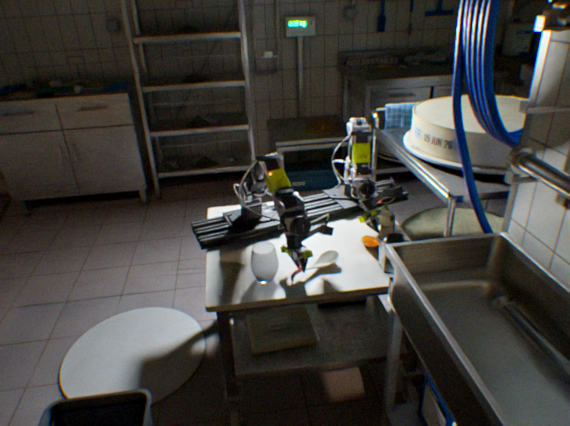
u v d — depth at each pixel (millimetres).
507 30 3726
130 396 1382
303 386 1900
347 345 1735
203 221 1872
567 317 1072
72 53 3446
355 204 1939
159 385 1923
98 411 1374
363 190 1701
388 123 2282
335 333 1797
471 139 1617
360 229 1837
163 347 2125
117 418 1395
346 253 1681
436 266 1322
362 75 3304
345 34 3651
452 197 1508
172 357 2065
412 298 1147
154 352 2098
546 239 1180
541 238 1199
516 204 1292
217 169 3606
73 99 3058
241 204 1830
